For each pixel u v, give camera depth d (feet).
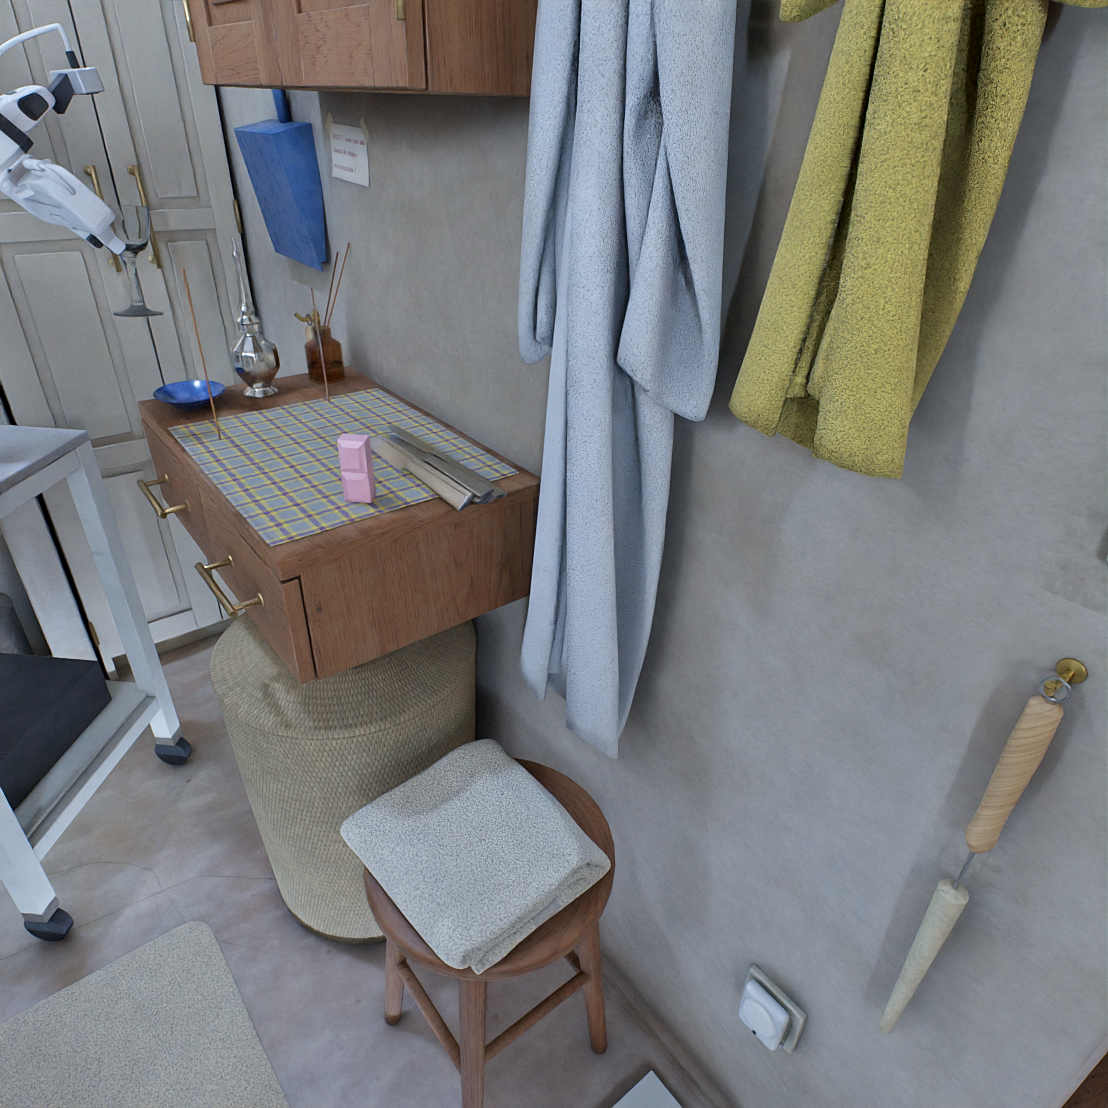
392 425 3.469
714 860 3.099
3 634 5.383
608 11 1.861
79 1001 3.916
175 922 4.332
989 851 2.067
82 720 4.587
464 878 2.829
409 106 3.176
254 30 2.864
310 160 3.984
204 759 5.399
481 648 4.250
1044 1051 2.123
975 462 1.777
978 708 1.963
